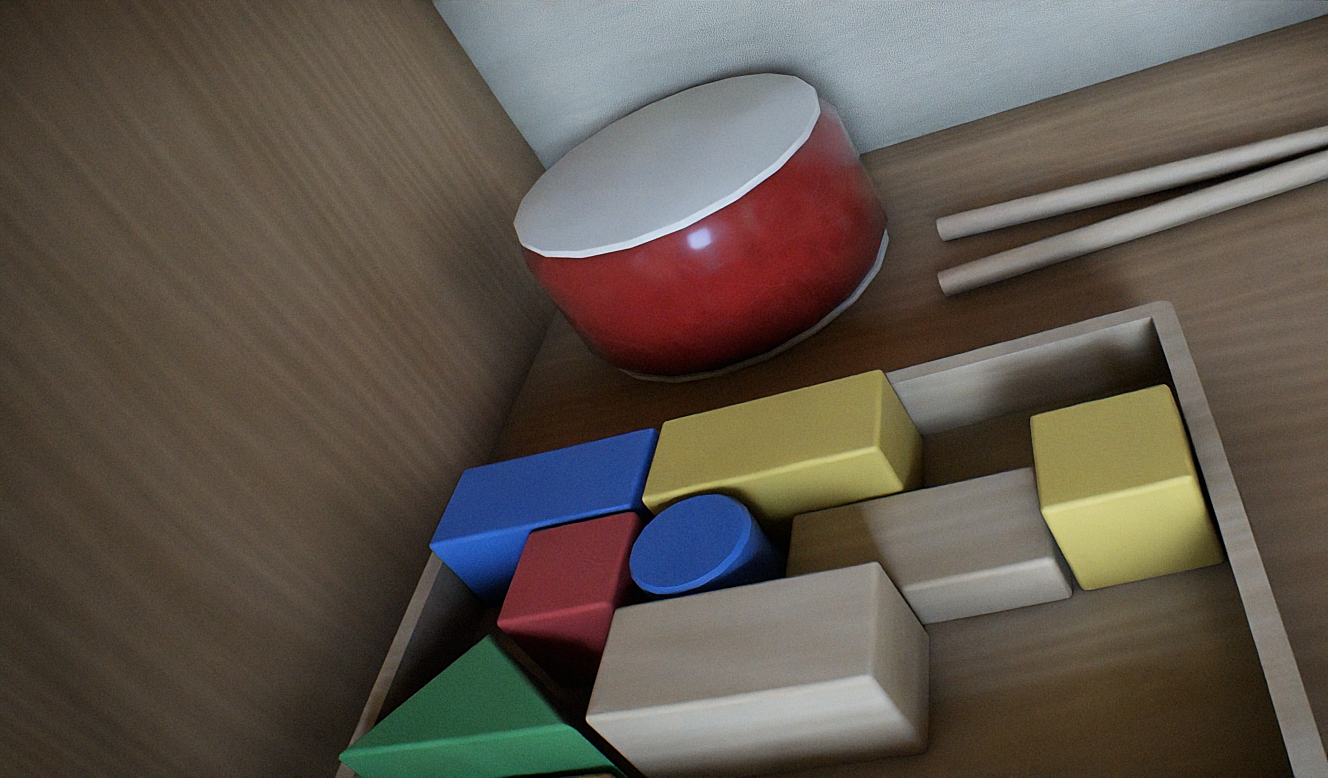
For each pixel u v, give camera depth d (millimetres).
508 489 415
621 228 490
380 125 541
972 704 311
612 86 647
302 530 406
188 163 417
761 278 492
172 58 427
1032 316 468
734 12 617
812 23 618
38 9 372
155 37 422
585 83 647
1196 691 288
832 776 307
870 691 286
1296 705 245
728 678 300
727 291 489
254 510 389
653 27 625
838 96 641
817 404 391
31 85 360
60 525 316
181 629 342
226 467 384
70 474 326
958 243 538
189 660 340
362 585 424
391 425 474
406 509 464
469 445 519
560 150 673
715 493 377
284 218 457
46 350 333
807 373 494
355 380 464
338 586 412
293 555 398
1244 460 360
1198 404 340
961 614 337
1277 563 321
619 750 312
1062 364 397
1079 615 324
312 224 472
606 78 644
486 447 531
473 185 600
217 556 366
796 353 510
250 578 376
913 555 342
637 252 481
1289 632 300
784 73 635
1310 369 383
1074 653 313
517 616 352
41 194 351
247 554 379
